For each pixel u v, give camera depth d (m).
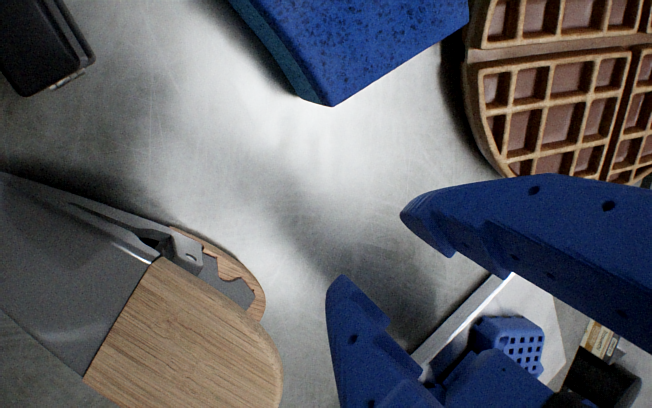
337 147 0.159
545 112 0.173
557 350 0.300
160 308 0.102
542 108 0.172
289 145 0.149
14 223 0.097
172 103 0.125
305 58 0.113
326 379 0.202
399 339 0.218
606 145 0.193
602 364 2.096
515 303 0.241
